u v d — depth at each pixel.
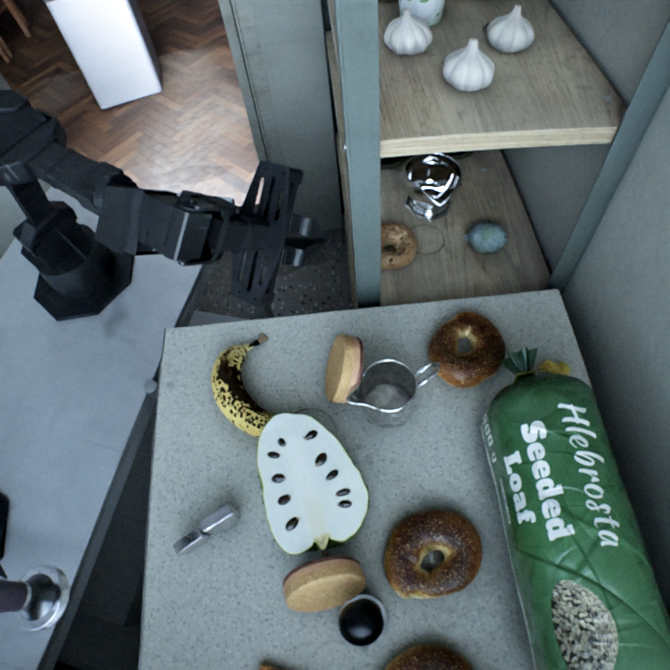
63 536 0.665
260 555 0.518
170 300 0.869
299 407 0.606
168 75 2.559
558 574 0.384
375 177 0.496
